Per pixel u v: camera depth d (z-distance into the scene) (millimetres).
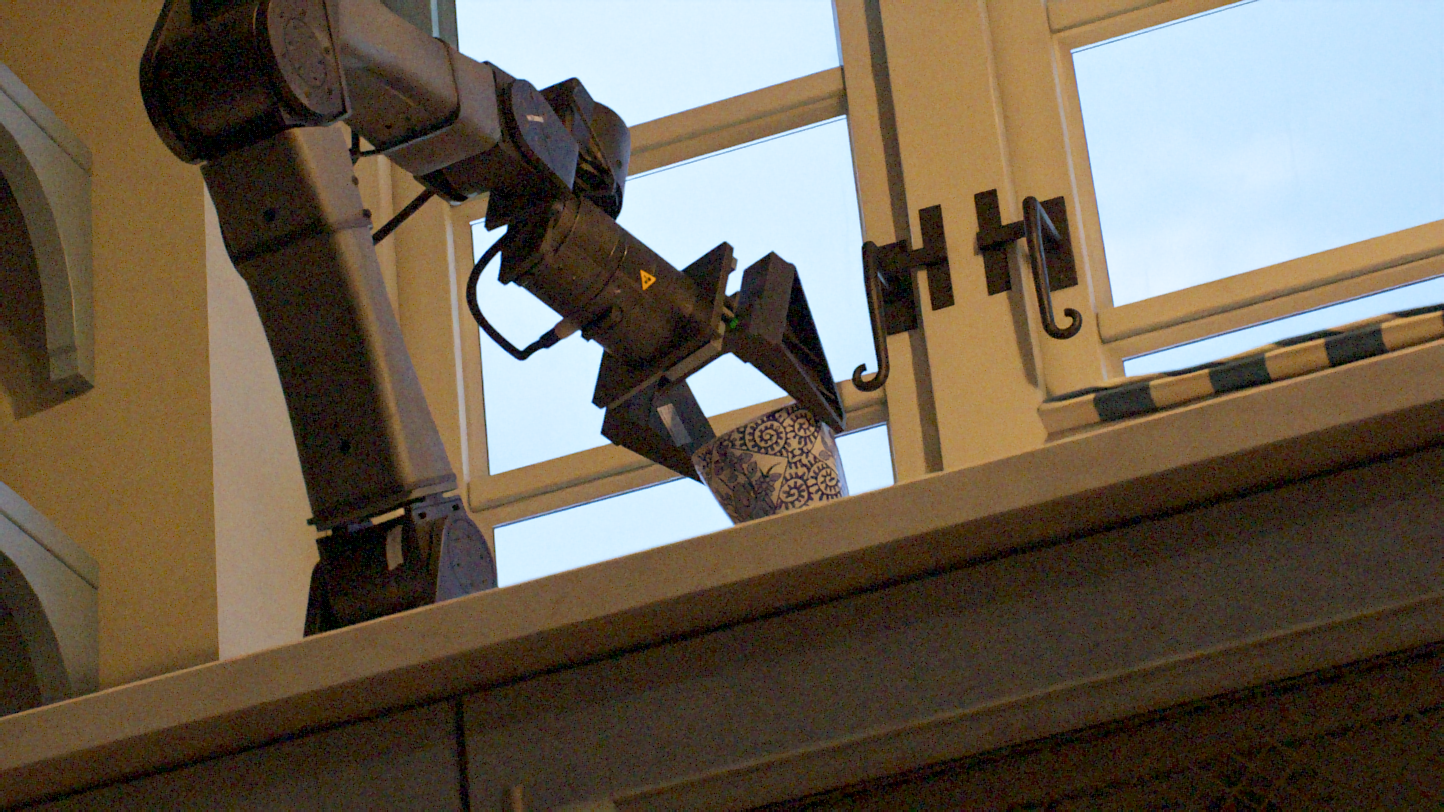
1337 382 1659
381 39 2128
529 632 1737
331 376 2013
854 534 1705
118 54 2880
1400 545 1644
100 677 2637
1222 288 2715
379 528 2008
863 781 1697
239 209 2019
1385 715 1724
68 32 2906
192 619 2633
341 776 1766
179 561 2658
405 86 2157
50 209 2758
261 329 2828
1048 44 2848
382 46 2126
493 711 1755
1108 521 1697
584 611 1733
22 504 2590
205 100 2013
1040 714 1669
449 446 2866
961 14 2855
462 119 2194
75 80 2882
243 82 2005
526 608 1744
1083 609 1680
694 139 2931
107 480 2709
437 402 2887
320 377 2016
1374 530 1651
